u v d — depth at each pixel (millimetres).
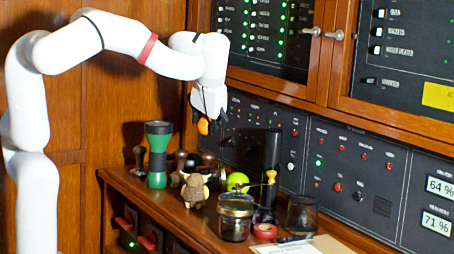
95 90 1890
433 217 1295
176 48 1510
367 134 1436
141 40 1437
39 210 1418
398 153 1363
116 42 1417
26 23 1726
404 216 1363
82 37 1309
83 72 1851
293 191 1680
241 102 1852
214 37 1545
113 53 1896
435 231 1295
